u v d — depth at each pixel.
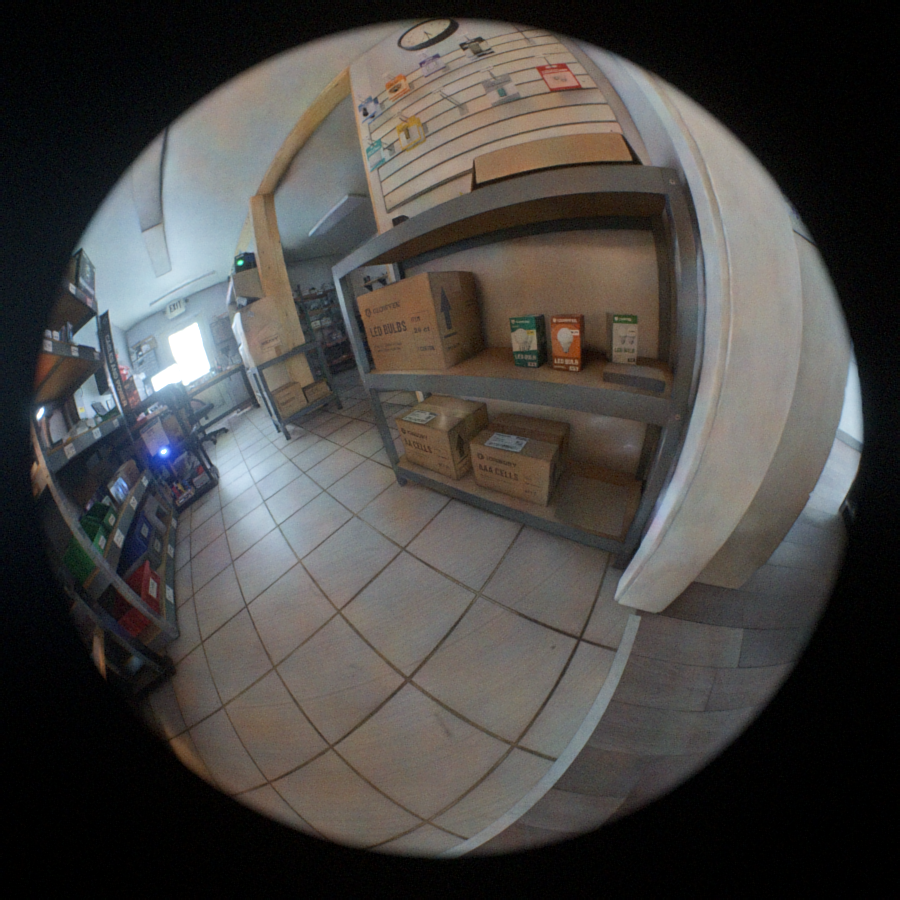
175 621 0.428
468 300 0.680
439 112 0.342
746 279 0.093
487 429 0.786
